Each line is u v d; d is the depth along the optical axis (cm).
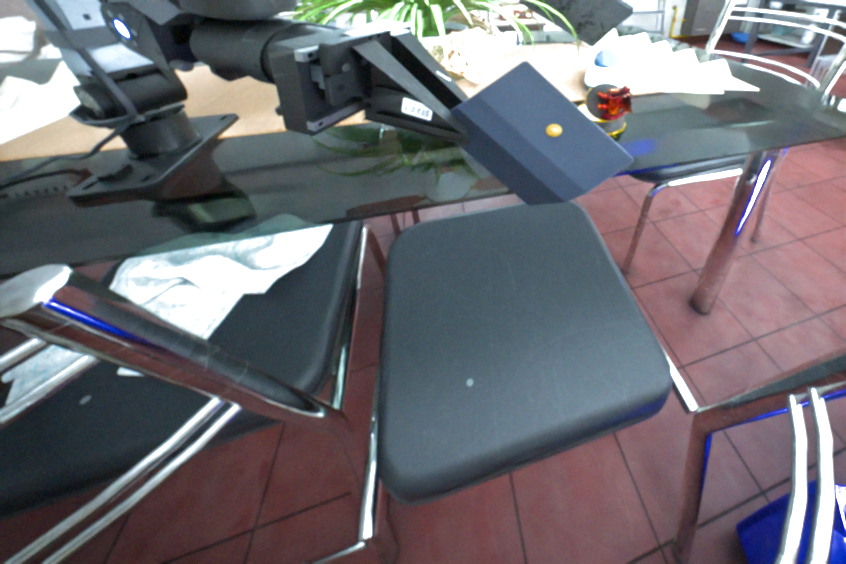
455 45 58.8
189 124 43.4
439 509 55.8
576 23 89.5
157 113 40.4
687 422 66.1
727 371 74.1
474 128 22.3
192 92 62.7
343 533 53.5
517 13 251.3
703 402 69.0
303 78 19.1
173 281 49.7
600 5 84.2
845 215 118.2
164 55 24.0
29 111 54.5
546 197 23.5
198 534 53.4
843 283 93.8
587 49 90.3
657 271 97.5
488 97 21.1
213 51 23.0
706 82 62.7
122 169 37.7
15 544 52.6
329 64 18.8
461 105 21.5
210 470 60.1
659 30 315.5
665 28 332.3
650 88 63.9
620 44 87.5
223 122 49.5
